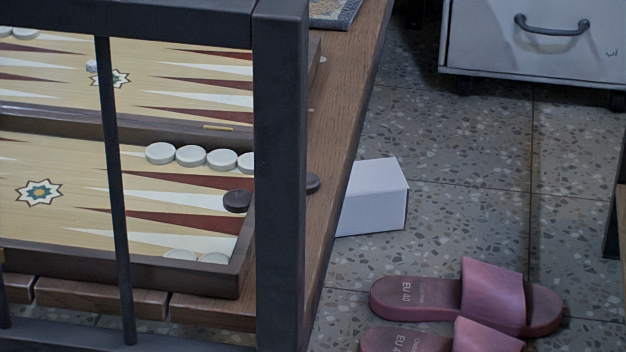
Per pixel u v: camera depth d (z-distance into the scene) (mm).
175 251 1036
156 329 1641
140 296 1010
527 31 2009
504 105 2158
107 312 1019
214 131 1174
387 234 1830
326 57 1366
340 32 1418
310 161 1187
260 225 893
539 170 1984
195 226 1080
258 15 794
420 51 2324
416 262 1774
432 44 2349
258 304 938
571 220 1869
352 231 1816
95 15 818
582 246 1813
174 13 806
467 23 2062
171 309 1005
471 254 1792
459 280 1701
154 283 1012
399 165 1989
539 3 2019
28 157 1169
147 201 1111
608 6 2001
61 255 1012
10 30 1376
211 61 1337
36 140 1195
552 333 1648
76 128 1192
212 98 1269
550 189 1939
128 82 1294
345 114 1263
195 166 1158
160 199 1114
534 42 2061
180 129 1176
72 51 1350
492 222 1861
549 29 1998
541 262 1779
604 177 1970
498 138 2065
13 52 1346
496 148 2038
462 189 1934
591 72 2075
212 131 1174
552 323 1631
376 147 2034
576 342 1633
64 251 1011
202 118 1235
